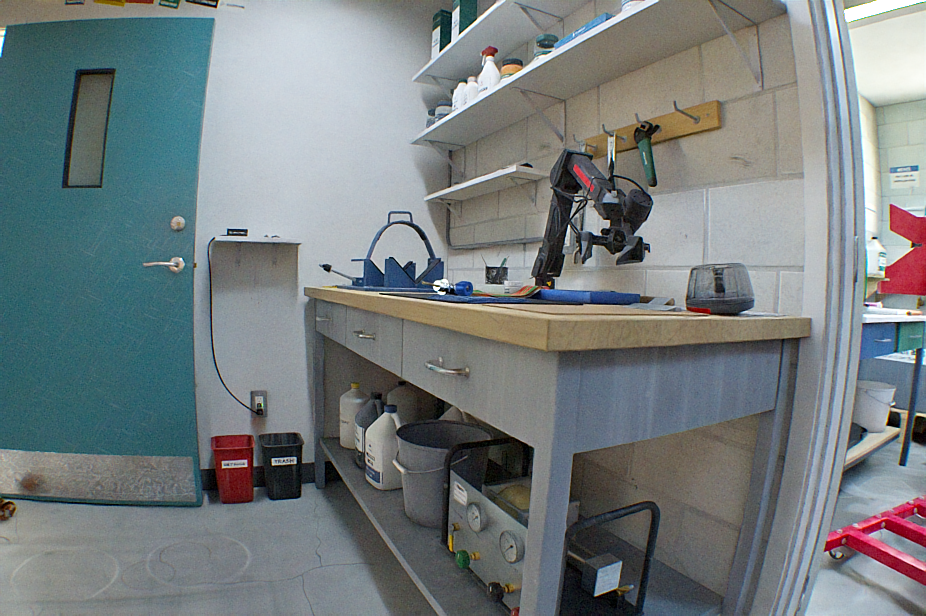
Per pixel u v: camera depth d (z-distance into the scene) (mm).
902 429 2607
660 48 1158
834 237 838
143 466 1803
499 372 775
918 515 1625
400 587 1462
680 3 926
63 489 1701
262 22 2006
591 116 1511
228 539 1660
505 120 1892
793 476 896
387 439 1643
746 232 1032
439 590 1075
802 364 895
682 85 1171
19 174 1571
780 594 890
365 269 1894
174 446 1839
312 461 2268
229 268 2057
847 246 851
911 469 2154
